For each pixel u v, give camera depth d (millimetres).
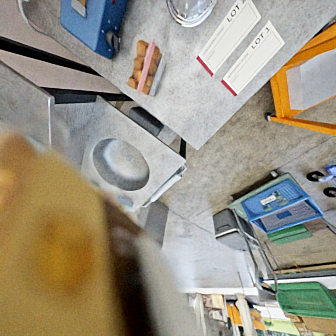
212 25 197
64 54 427
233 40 203
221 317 5672
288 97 633
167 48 228
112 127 360
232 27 193
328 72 480
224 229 1422
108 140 472
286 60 207
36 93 184
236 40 203
